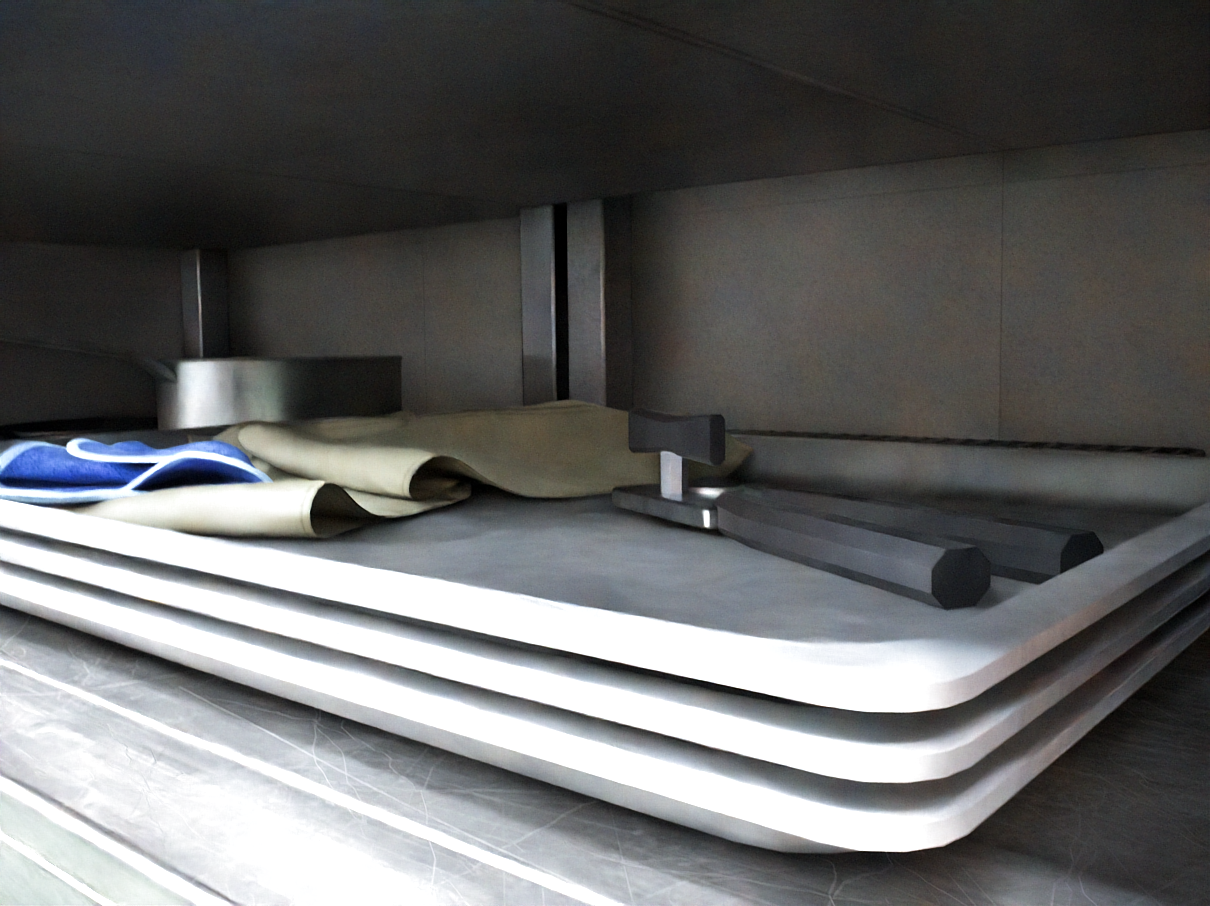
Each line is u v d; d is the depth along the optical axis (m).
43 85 0.440
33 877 0.206
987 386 0.802
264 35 0.377
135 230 1.112
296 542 0.364
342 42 0.388
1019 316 0.783
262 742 0.234
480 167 0.664
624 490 0.409
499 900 0.166
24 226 1.057
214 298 1.334
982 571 0.264
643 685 0.173
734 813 0.156
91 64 0.410
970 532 0.300
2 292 1.191
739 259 0.925
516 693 0.182
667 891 0.168
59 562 0.284
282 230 1.137
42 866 0.204
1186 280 0.713
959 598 0.262
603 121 0.533
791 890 0.168
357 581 0.208
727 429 0.879
